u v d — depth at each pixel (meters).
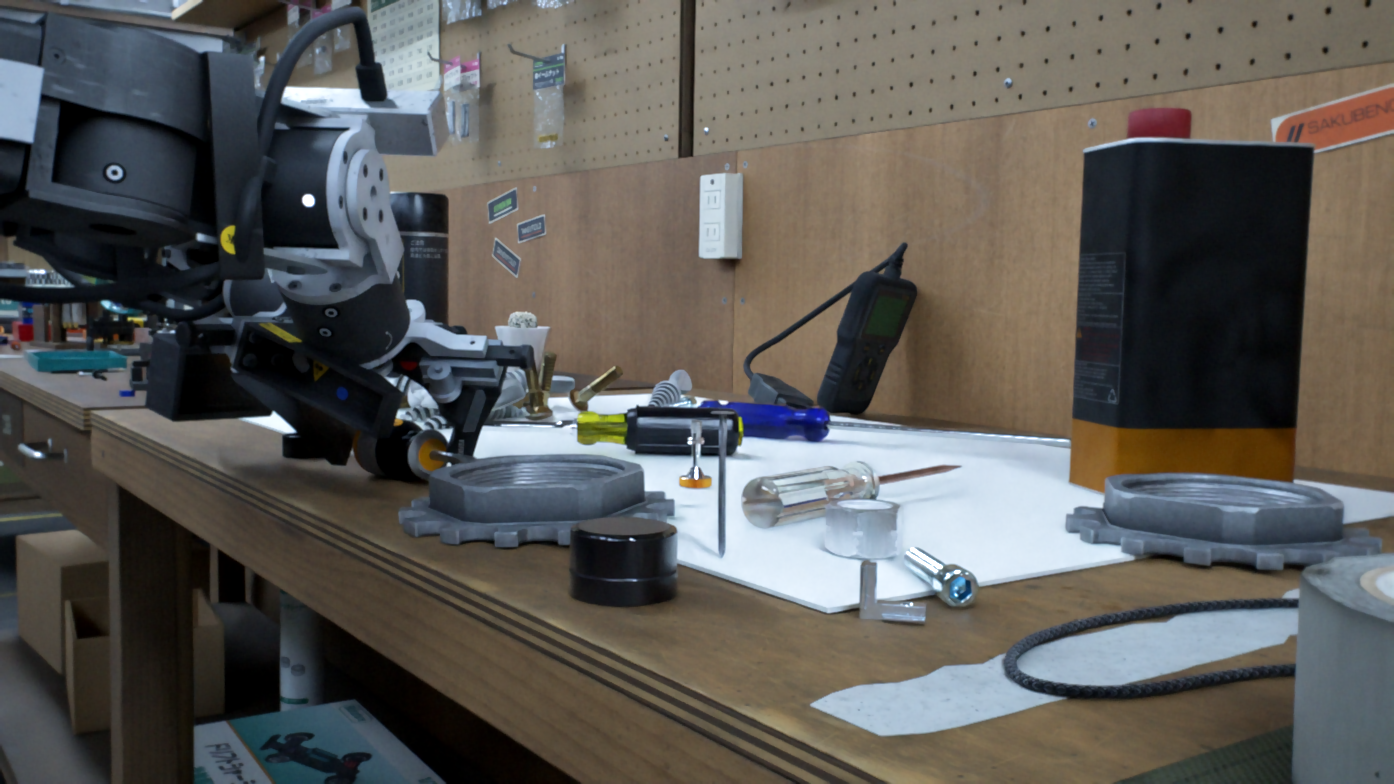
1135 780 0.293
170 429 0.953
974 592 0.450
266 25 2.639
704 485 0.696
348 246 0.570
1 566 3.845
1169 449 0.681
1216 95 0.893
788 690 0.356
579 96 1.611
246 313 0.695
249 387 0.684
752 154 1.324
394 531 0.575
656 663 0.379
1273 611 0.455
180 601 1.191
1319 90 0.835
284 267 0.582
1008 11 1.041
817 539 0.559
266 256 0.560
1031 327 1.032
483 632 0.468
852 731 0.324
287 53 0.555
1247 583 0.501
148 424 0.983
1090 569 0.520
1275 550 0.520
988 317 1.069
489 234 1.835
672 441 0.819
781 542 0.551
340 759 1.633
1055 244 1.010
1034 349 1.031
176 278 0.540
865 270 1.190
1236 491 0.609
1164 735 0.326
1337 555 0.517
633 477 0.588
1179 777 0.295
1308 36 0.840
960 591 0.456
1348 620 0.261
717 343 1.387
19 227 0.748
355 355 0.631
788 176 1.278
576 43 1.612
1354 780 0.260
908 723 0.329
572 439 0.910
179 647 1.194
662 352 1.477
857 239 1.198
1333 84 0.827
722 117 1.365
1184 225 0.671
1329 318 0.834
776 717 0.333
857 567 0.504
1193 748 0.317
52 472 1.454
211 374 0.743
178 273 0.541
